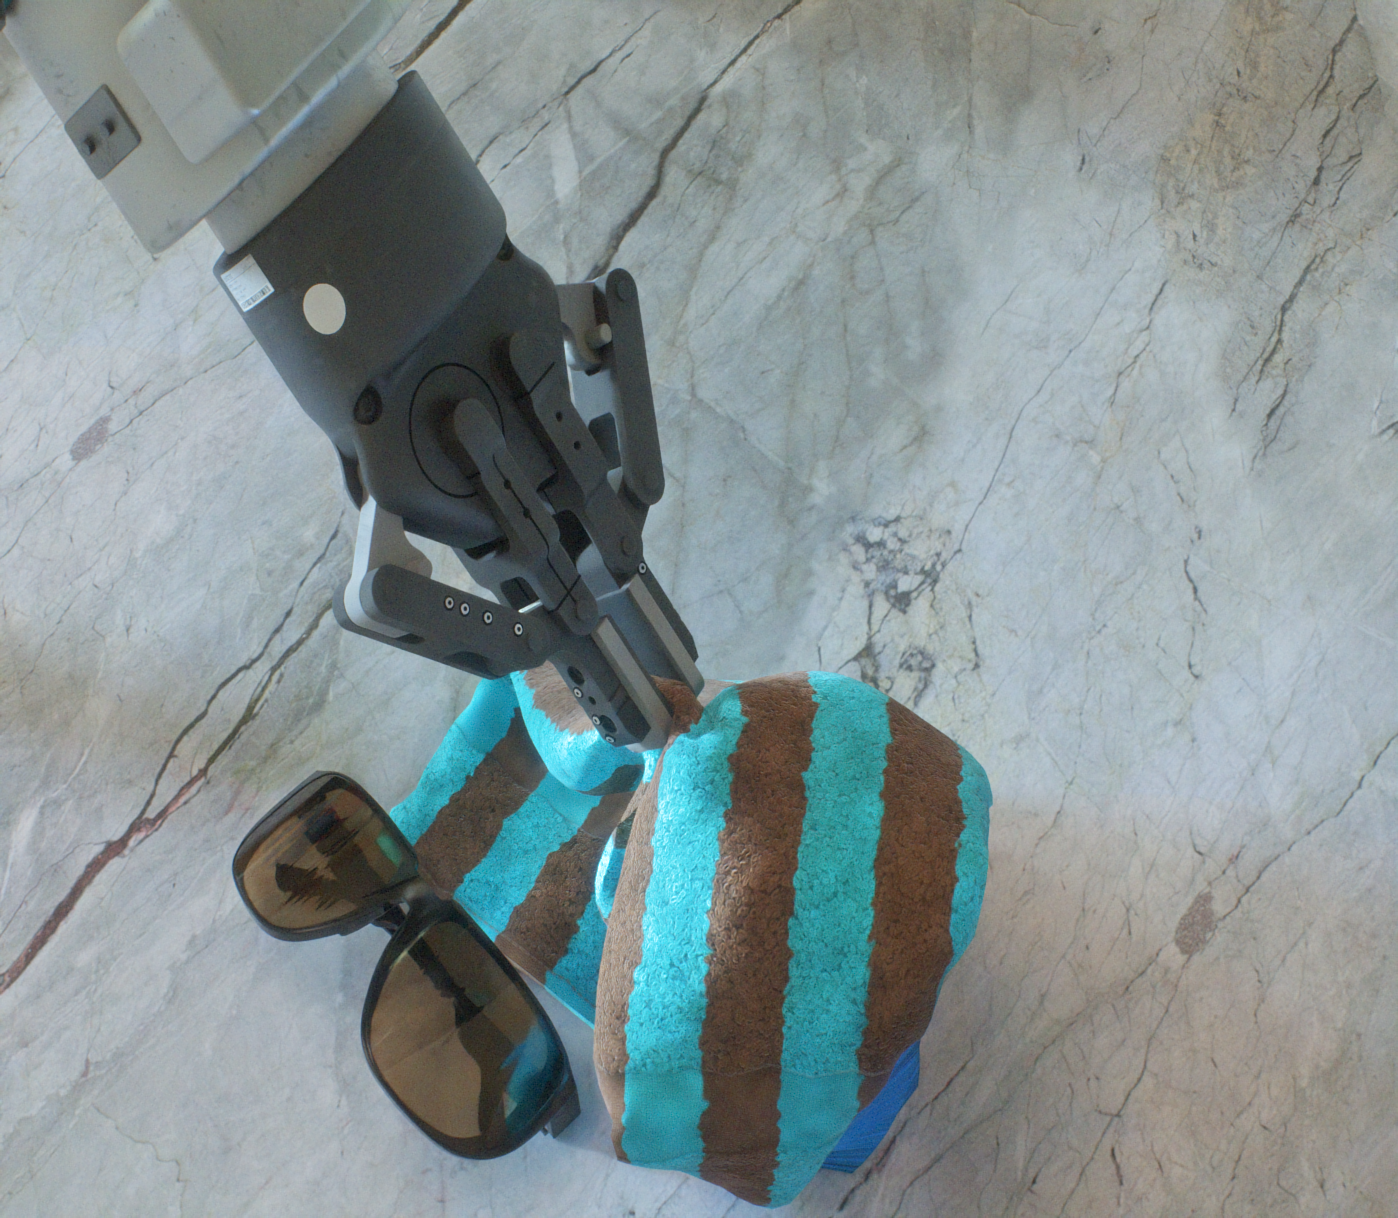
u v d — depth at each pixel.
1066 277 0.941
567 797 0.796
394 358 0.594
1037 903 0.774
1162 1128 0.724
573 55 1.035
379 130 0.584
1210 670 0.825
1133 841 0.786
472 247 0.599
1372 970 0.752
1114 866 0.780
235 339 0.942
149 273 0.968
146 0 0.549
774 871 0.622
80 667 0.848
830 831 0.630
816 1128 0.641
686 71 1.025
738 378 0.916
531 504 0.626
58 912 0.787
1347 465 0.878
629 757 0.691
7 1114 0.742
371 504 0.611
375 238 0.584
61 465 0.907
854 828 0.631
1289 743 0.805
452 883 0.779
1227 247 0.948
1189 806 0.793
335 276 0.585
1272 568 0.851
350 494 0.615
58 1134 0.738
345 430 0.607
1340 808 0.789
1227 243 0.950
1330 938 0.760
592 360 0.661
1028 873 0.780
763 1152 0.647
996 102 1.005
